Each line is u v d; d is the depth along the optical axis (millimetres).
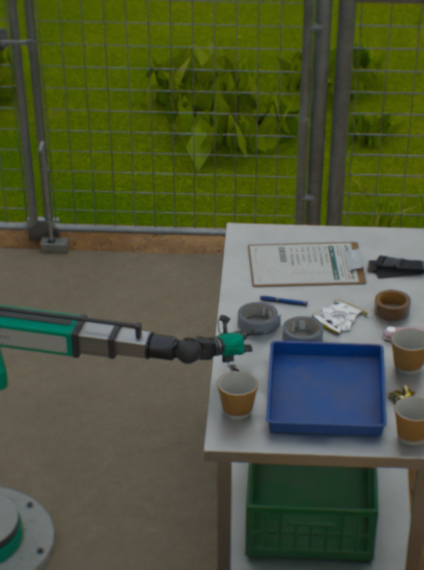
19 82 5739
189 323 5832
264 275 4677
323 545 4547
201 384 5543
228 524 4259
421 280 4661
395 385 4265
